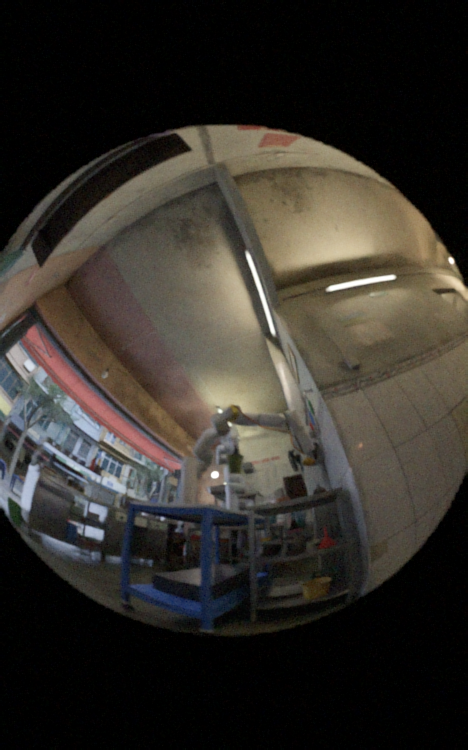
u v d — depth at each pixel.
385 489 0.482
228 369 3.349
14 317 1.199
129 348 2.988
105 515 1.324
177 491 4.402
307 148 0.459
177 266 2.115
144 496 13.529
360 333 1.161
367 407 0.782
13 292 0.764
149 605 0.368
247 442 4.000
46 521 0.671
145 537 1.649
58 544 0.724
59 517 0.828
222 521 1.151
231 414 1.016
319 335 1.337
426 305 1.003
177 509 0.621
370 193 1.003
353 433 0.732
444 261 1.072
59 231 0.524
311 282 2.201
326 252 1.900
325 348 1.210
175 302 2.475
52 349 2.272
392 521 0.365
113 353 3.046
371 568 0.252
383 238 1.516
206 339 2.919
